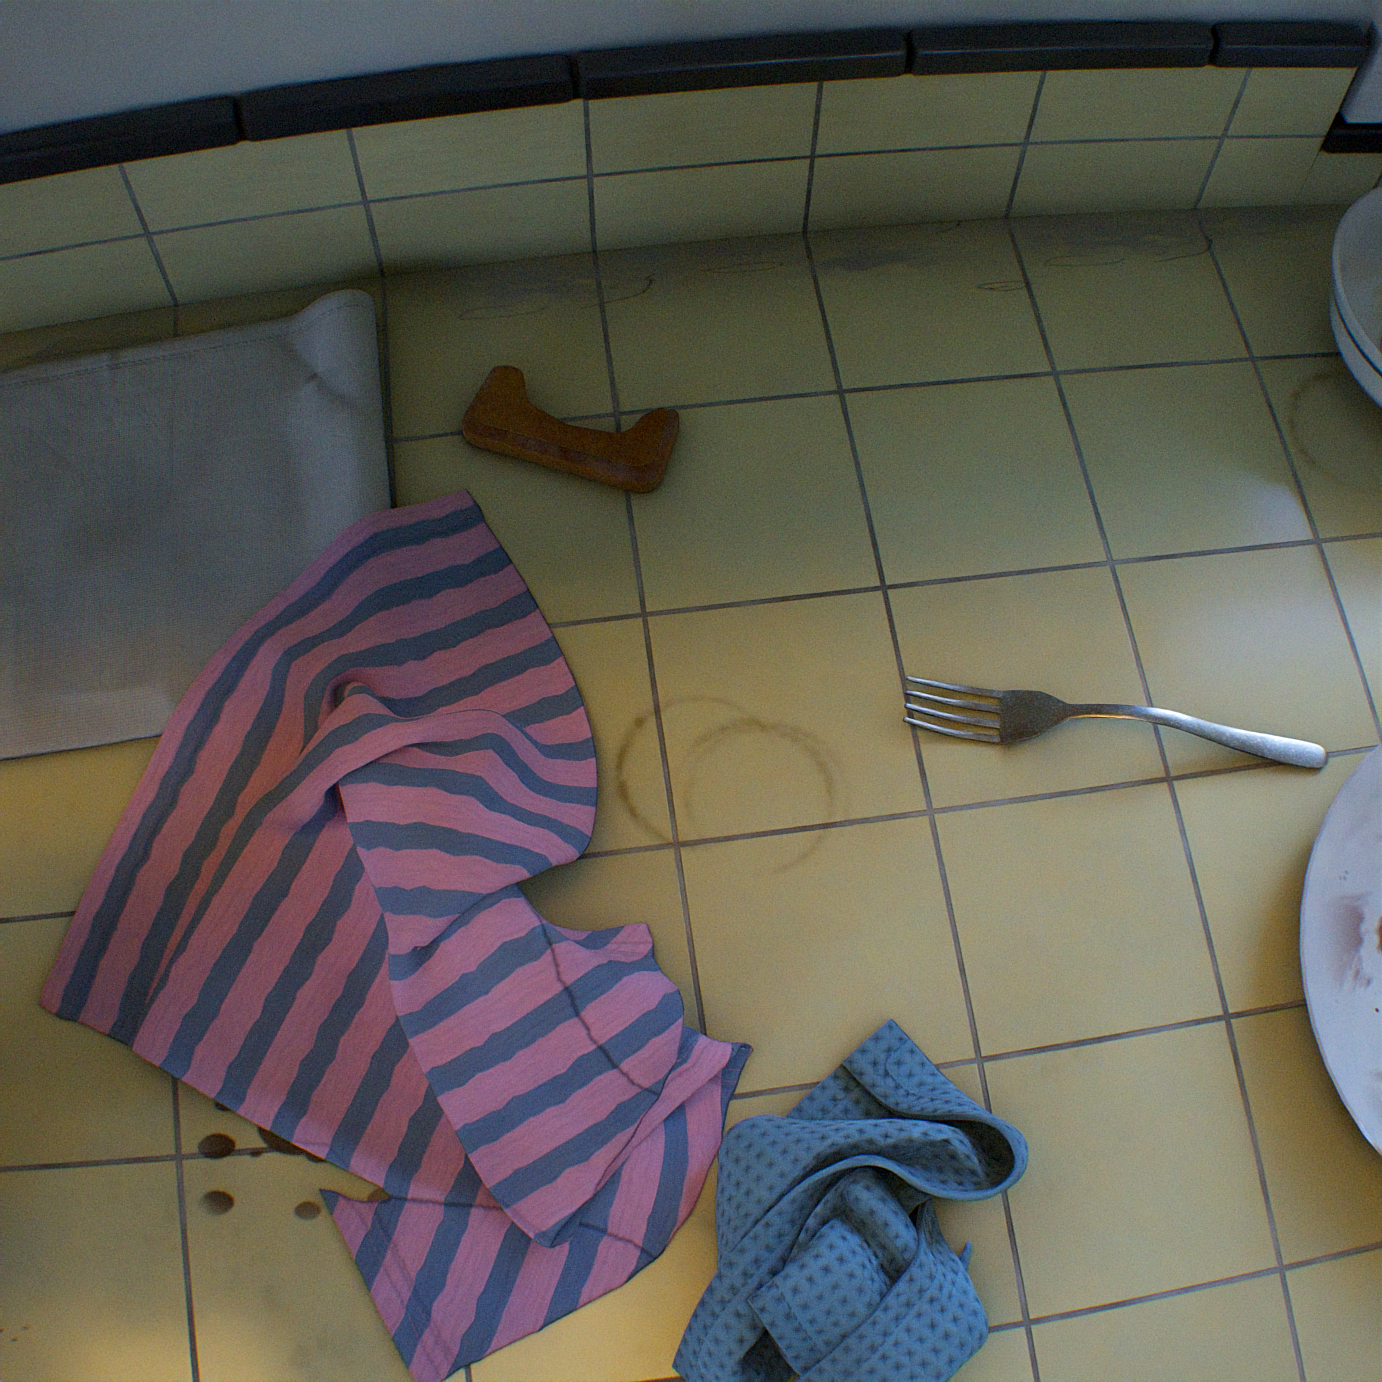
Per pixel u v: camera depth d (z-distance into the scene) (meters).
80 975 0.622
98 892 0.637
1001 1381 0.567
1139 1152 0.605
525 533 0.714
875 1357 0.532
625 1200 0.592
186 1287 0.573
